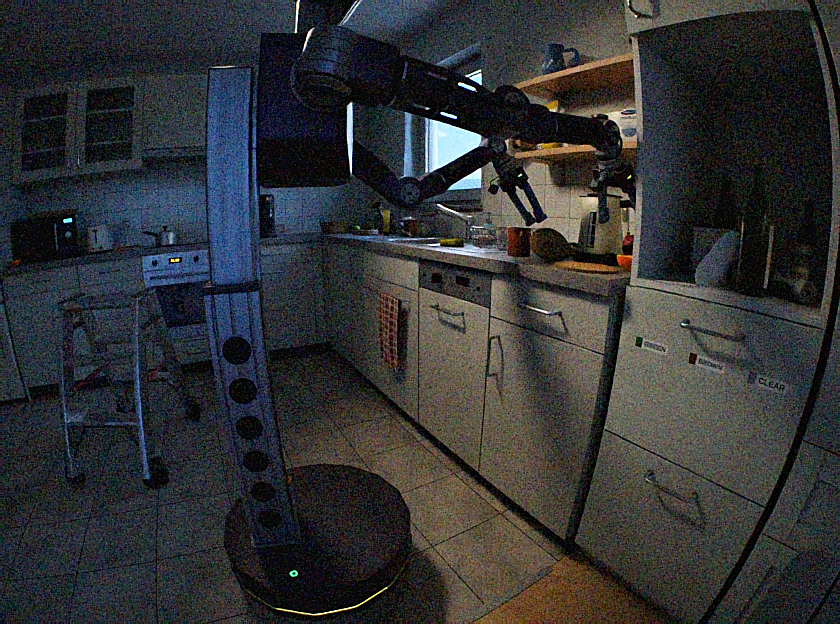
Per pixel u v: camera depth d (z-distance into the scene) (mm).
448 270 1426
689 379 711
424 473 1566
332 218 3335
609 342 892
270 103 580
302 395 2261
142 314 1393
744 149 899
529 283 1084
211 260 678
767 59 576
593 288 874
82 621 665
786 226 830
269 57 557
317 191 3208
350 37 485
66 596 721
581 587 950
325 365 2738
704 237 852
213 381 2389
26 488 1103
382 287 1939
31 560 788
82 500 1142
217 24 1920
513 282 1141
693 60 722
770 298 633
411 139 2764
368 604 785
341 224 2937
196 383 2341
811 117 676
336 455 1679
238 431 757
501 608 910
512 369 1189
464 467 1605
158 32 1828
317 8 658
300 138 615
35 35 1280
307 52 486
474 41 1917
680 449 733
